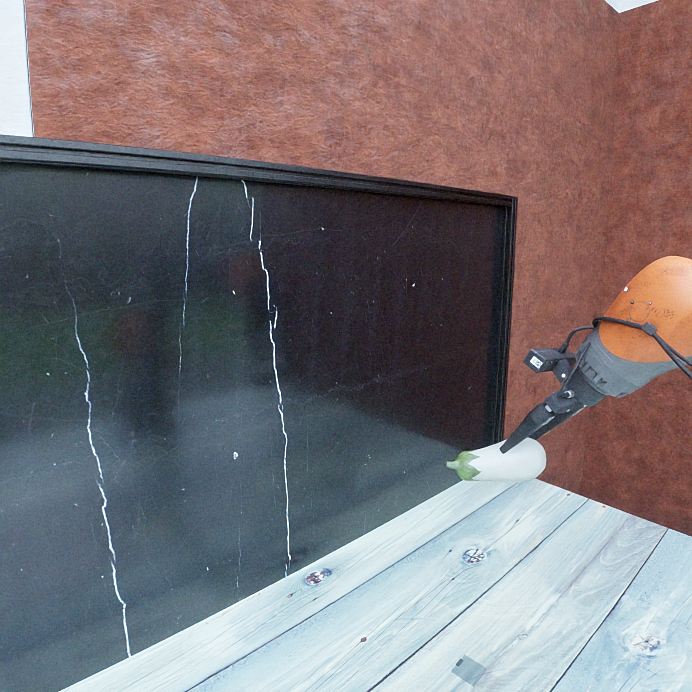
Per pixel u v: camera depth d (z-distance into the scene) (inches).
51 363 24.97
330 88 36.75
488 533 44.42
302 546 39.49
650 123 66.66
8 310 23.25
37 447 25.06
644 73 66.11
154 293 28.20
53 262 24.32
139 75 27.80
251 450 34.61
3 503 24.26
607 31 65.56
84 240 25.17
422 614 34.37
